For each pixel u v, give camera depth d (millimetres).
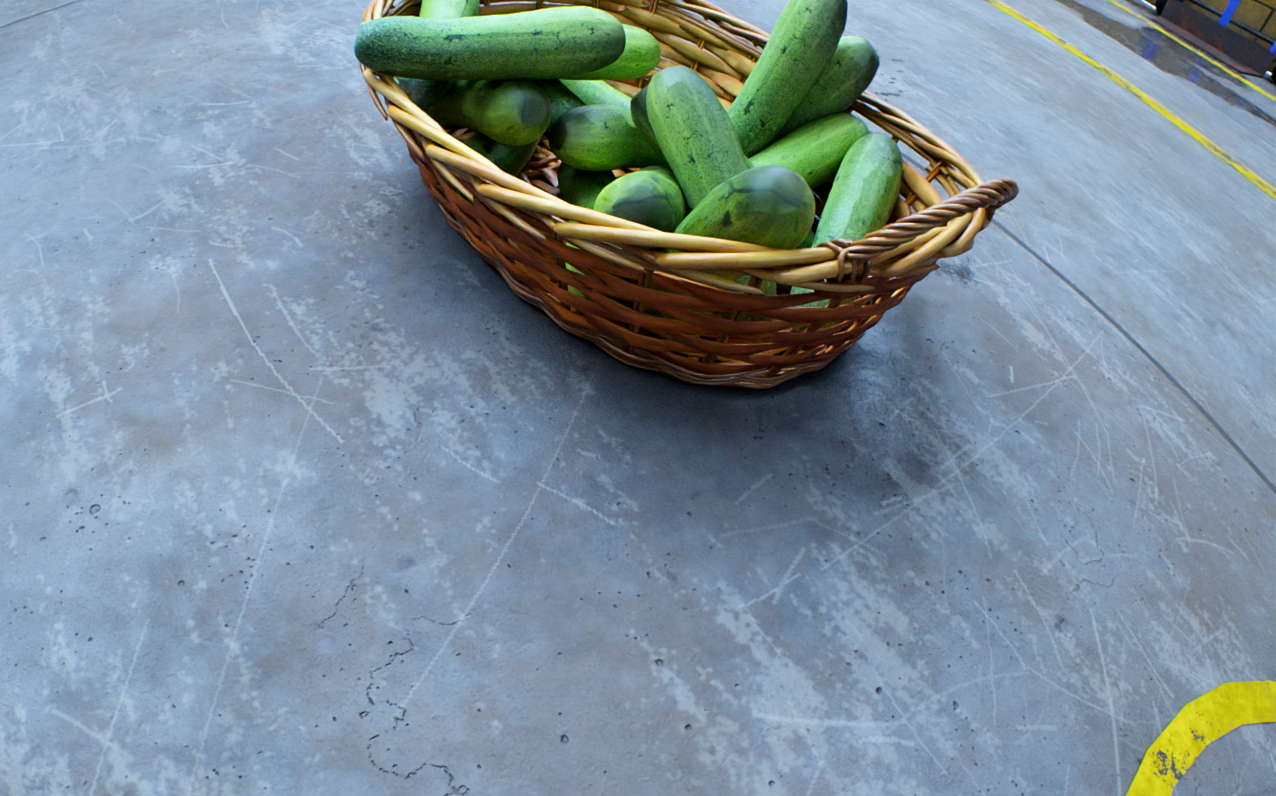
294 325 485
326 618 362
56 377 441
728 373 456
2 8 901
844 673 364
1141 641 382
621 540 404
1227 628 390
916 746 341
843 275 362
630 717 344
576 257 408
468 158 418
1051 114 915
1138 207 771
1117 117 998
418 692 343
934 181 698
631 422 456
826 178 540
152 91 690
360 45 451
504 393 462
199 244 532
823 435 464
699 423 460
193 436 422
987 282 595
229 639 349
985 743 342
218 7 847
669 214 419
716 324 407
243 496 400
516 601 377
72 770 298
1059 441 483
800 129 535
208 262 519
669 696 352
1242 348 611
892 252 356
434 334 489
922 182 497
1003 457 467
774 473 441
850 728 346
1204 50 1811
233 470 410
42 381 438
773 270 357
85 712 316
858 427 471
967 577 405
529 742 333
